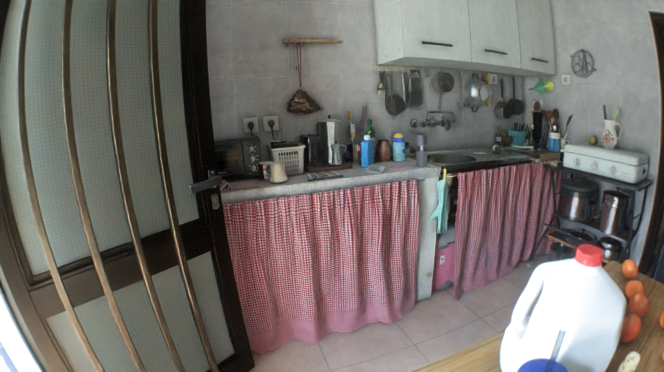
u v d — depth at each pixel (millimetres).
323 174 1597
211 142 1069
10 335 584
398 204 1562
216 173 1101
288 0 1672
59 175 672
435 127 2157
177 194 1003
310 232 1446
